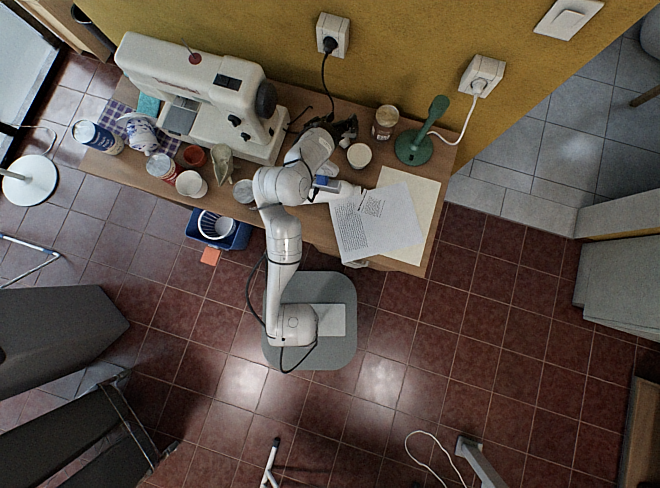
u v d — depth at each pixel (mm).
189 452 1456
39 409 1486
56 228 1636
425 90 839
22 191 1640
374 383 1508
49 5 1437
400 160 894
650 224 1233
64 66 1797
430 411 1487
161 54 633
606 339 1544
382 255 854
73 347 1244
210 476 1439
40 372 1196
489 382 1509
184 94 684
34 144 1716
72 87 1775
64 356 1245
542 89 710
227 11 779
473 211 1654
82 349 1323
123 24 978
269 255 509
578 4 504
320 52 821
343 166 898
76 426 1130
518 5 543
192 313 1563
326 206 878
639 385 1437
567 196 1668
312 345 920
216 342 1539
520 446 1461
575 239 1614
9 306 1095
